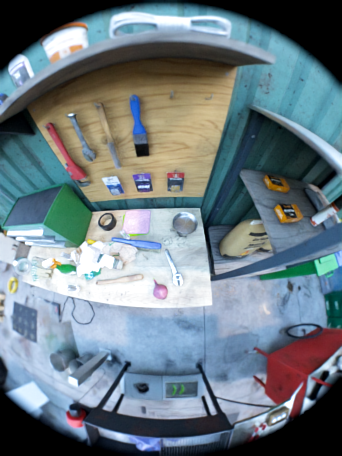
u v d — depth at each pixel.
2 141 0.219
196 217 0.746
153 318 1.195
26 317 1.026
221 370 0.834
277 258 0.269
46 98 0.171
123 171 0.523
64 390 0.572
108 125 0.302
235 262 0.890
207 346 1.007
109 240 0.689
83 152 0.369
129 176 0.553
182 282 0.558
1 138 0.205
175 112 0.299
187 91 0.235
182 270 0.600
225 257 0.886
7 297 1.116
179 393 0.609
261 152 0.426
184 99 0.259
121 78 0.190
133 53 0.104
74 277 0.582
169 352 0.998
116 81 0.196
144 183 0.556
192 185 0.613
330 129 0.174
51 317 1.107
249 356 0.870
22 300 1.151
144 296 0.544
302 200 0.410
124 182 0.586
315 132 0.228
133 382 0.678
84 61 0.083
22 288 1.249
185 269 0.602
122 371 0.753
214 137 0.372
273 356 0.603
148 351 1.005
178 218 0.732
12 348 0.673
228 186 0.584
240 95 0.237
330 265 0.515
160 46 0.085
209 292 0.541
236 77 0.179
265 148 0.402
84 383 0.706
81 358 0.785
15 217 0.434
